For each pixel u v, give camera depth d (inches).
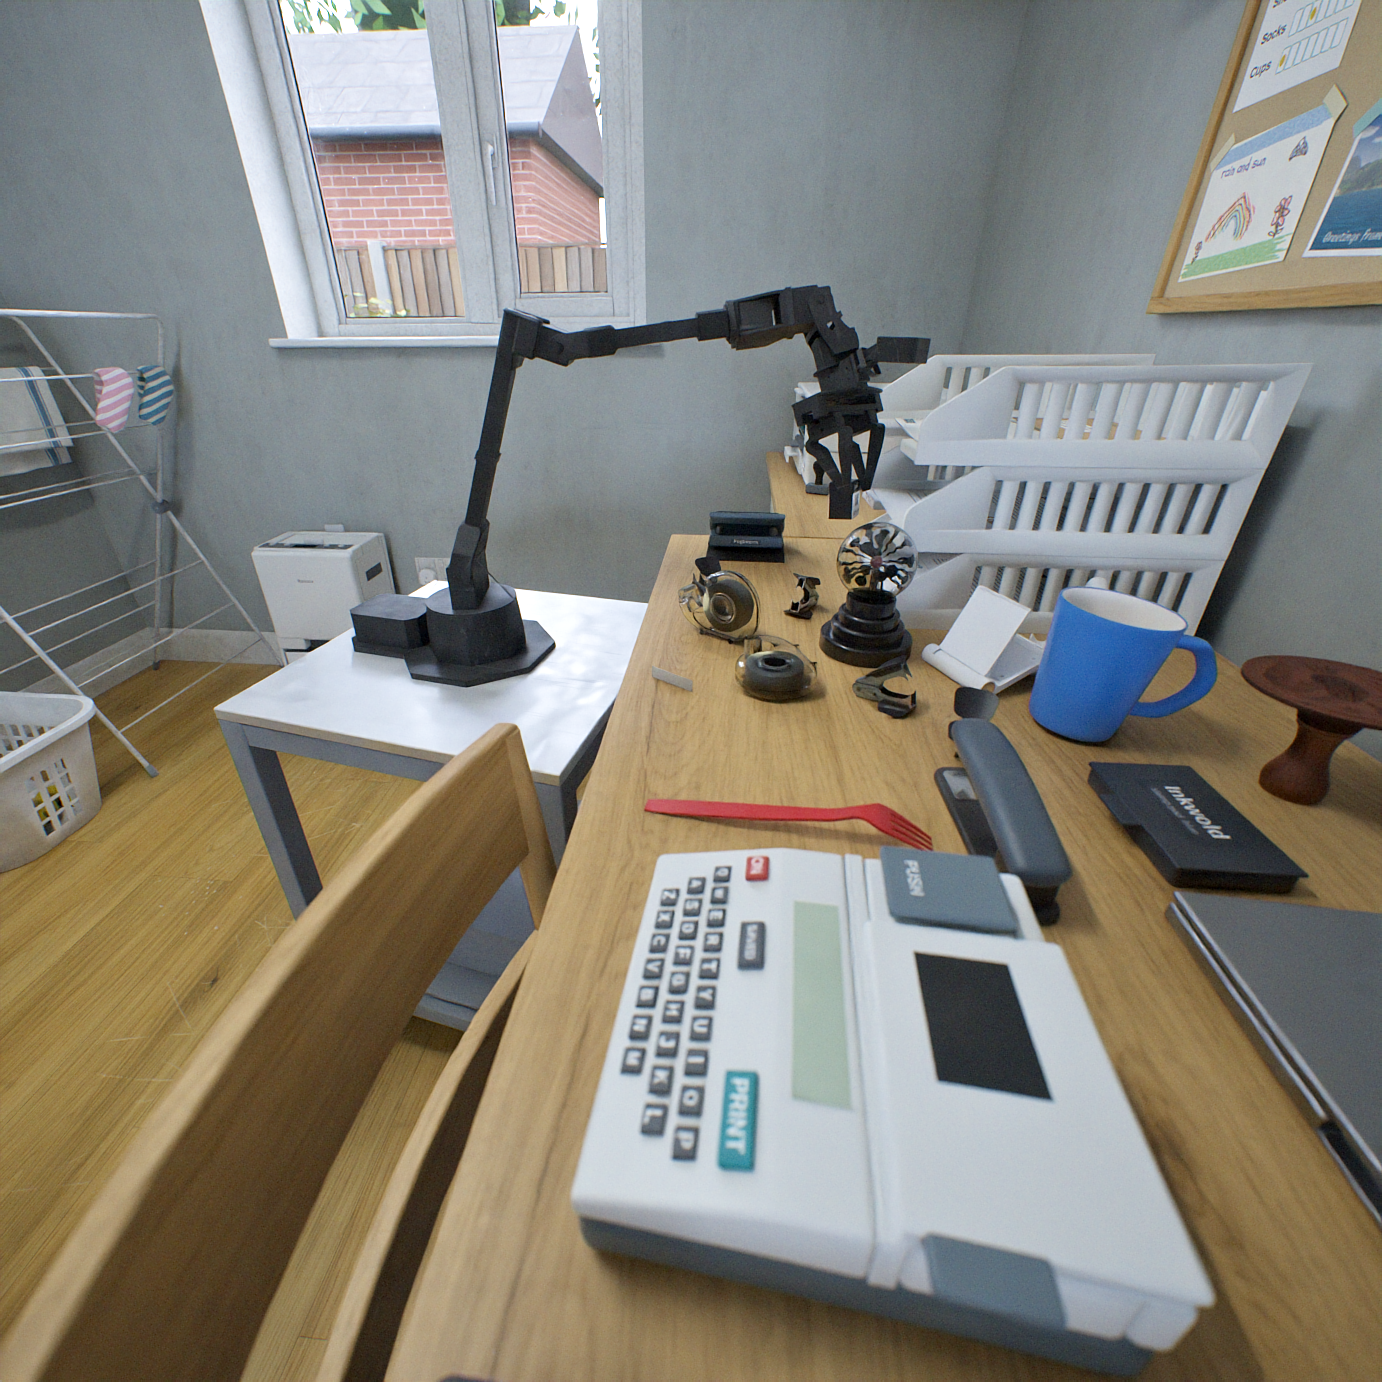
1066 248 44.46
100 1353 7.83
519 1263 9.86
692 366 68.39
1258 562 27.04
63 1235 34.50
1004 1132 8.92
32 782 65.67
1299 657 19.65
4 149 65.78
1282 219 26.34
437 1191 16.07
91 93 62.84
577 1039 12.92
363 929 13.32
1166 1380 8.88
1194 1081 12.22
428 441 74.87
